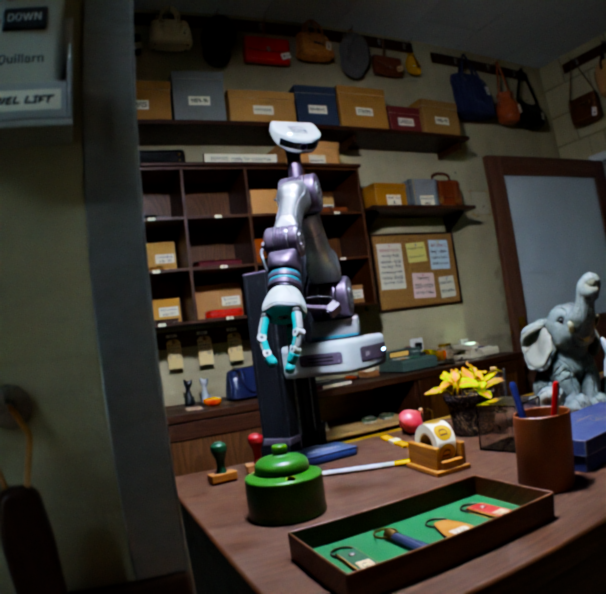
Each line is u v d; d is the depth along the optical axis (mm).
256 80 2716
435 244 3057
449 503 606
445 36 3168
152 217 2221
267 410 1328
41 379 263
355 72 2886
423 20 2960
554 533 472
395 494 690
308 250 1242
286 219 1005
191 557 884
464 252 3160
